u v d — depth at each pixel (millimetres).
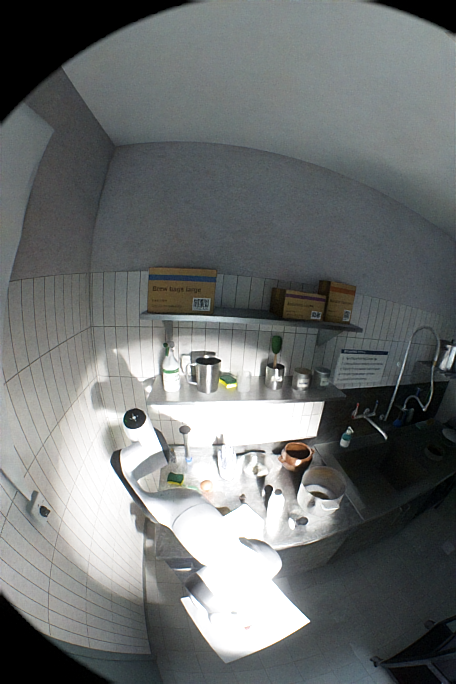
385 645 482
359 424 1656
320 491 1155
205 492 1037
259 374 1245
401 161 670
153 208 779
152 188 736
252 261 1023
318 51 169
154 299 731
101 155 487
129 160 625
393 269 1279
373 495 1534
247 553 330
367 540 1229
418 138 461
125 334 940
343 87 315
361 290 1260
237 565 302
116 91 193
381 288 1299
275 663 433
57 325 564
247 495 1074
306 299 949
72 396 683
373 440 1676
